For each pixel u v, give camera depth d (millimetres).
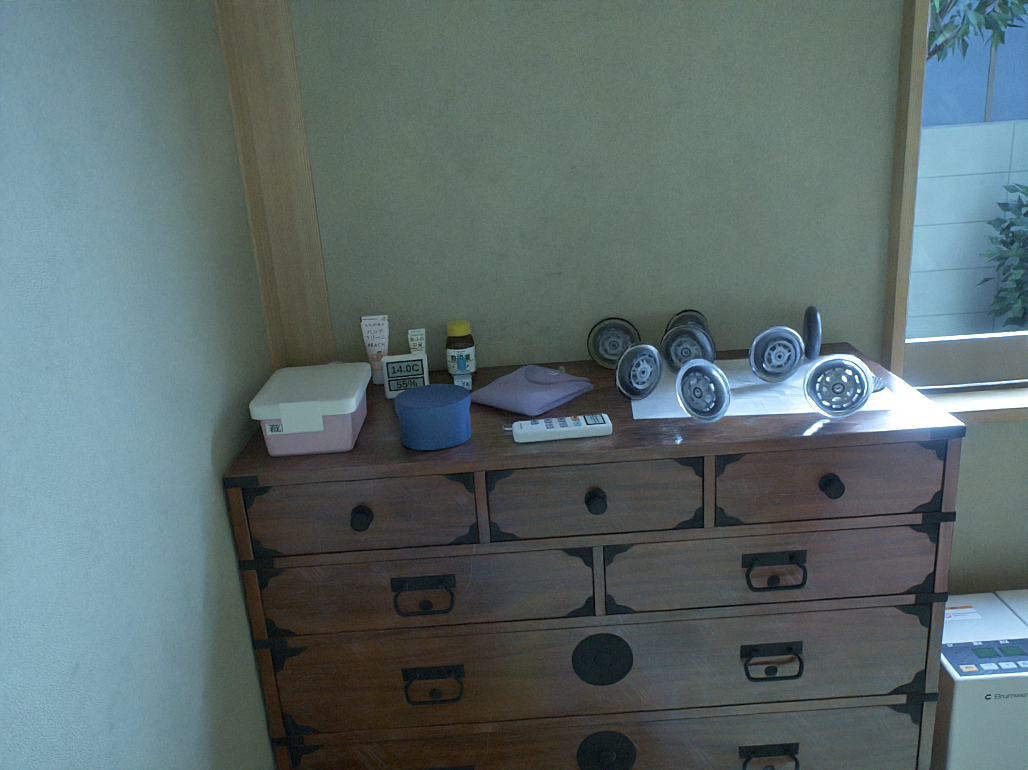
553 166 1637
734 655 1429
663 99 1605
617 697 1449
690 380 1376
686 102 1607
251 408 1324
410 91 1592
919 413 1360
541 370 1608
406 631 1401
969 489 1859
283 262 1677
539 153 1630
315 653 1412
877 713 1469
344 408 1323
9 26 829
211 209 1365
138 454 1044
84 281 941
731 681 1444
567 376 1588
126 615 985
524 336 1737
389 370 1575
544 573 1375
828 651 1430
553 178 1644
